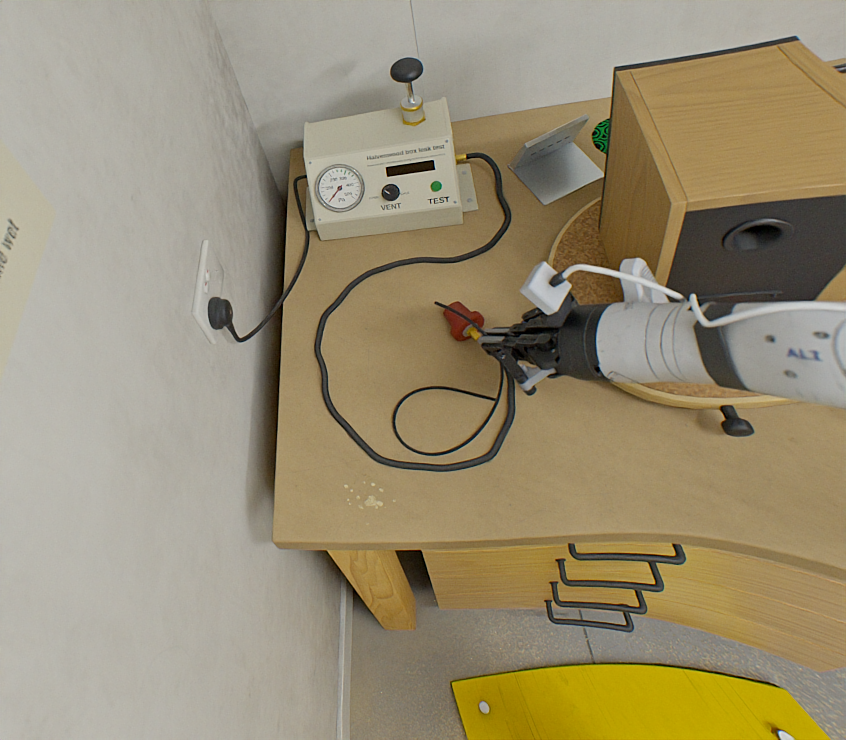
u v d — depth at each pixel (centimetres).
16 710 41.5
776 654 116.0
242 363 98.0
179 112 86.9
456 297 95.5
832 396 43.5
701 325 50.0
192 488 74.6
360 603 148.6
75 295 56.6
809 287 64.3
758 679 122.0
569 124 97.2
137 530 61.3
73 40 62.3
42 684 44.5
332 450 87.5
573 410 79.7
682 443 72.4
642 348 55.5
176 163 83.3
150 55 80.0
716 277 64.9
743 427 68.1
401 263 101.5
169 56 86.1
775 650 114.5
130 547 59.6
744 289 65.7
